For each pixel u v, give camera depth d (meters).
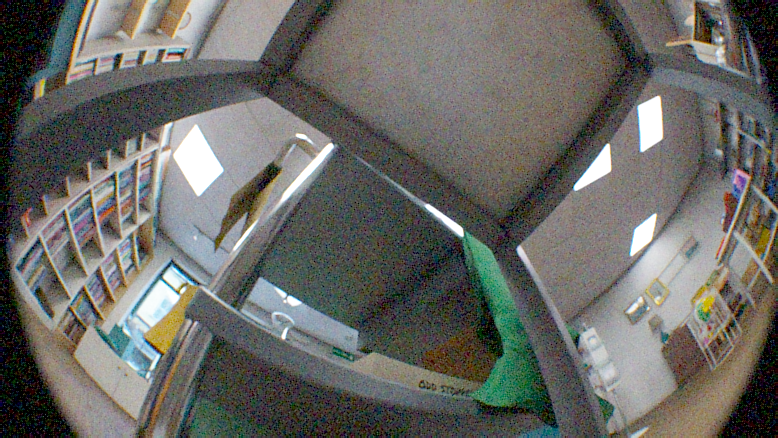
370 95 0.273
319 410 0.145
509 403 0.156
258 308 2.904
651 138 1.676
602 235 2.328
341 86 0.266
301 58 0.246
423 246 0.509
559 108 0.270
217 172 1.955
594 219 2.214
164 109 0.094
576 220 2.215
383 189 0.446
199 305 0.094
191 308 0.089
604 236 2.339
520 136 0.293
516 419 0.200
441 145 0.303
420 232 0.492
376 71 0.258
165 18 0.711
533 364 0.187
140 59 0.653
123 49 0.443
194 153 1.844
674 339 1.186
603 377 1.243
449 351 0.417
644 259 2.462
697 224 1.622
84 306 0.617
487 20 0.222
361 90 0.269
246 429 0.315
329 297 0.592
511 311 0.275
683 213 1.967
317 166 0.299
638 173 1.910
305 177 0.263
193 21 1.029
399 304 0.561
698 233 1.562
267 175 0.454
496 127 0.289
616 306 2.558
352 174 0.432
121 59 0.477
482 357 0.353
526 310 0.234
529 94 0.265
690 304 1.302
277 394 0.132
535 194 0.322
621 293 2.593
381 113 0.284
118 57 0.462
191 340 0.079
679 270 1.734
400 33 0.235
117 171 0.897
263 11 1.292
